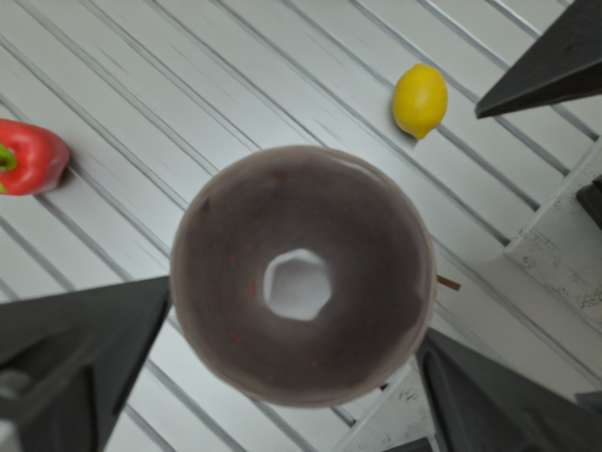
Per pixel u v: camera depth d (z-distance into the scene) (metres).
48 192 0.369
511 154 0.355
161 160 0.367
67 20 0.383
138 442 0.346
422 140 0.359
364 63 0.370
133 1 0.382
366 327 0.119
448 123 0.360
